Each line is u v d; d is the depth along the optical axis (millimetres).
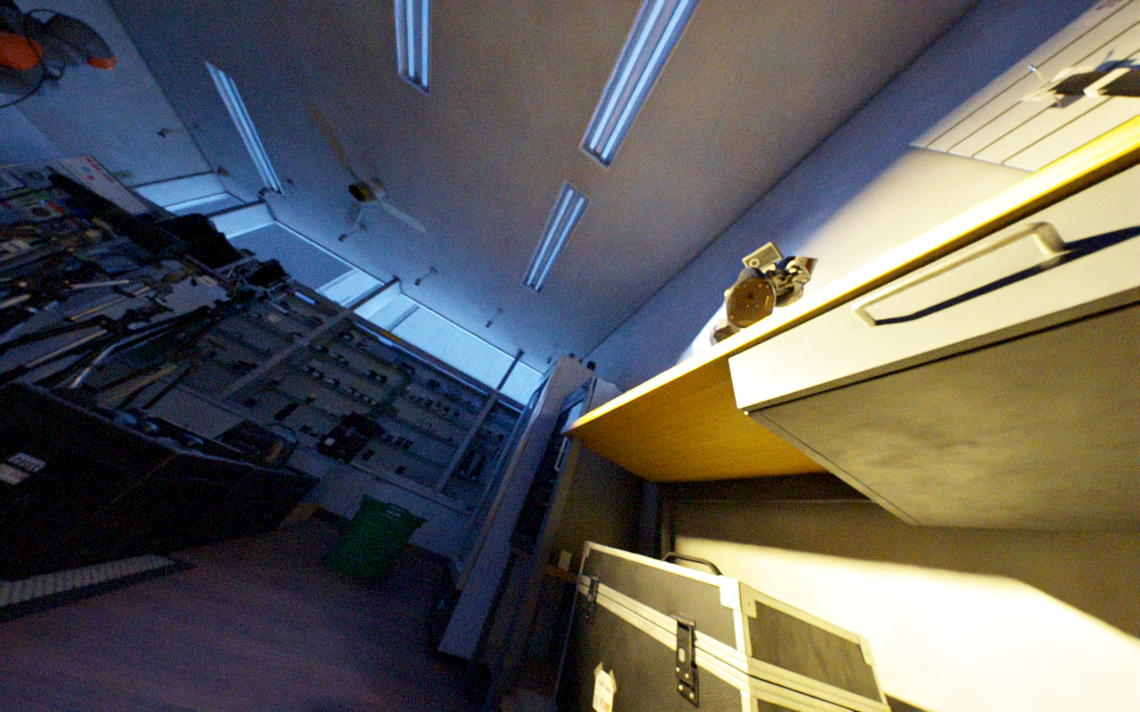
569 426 882
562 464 826
